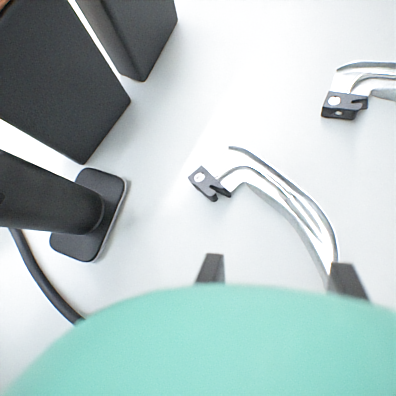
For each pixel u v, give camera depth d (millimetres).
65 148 175
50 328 180
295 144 188
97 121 187
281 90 199
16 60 119
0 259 196
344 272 50
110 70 171
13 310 186
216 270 54
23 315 185
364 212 173
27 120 140
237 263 176
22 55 120
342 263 53
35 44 122
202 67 211
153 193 193
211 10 222
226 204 185
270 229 178
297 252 173
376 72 181
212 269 55
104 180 191
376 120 185
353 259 168
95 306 180
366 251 168
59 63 138
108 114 193
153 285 179
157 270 181
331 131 187
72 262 189
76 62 146
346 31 203
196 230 183
